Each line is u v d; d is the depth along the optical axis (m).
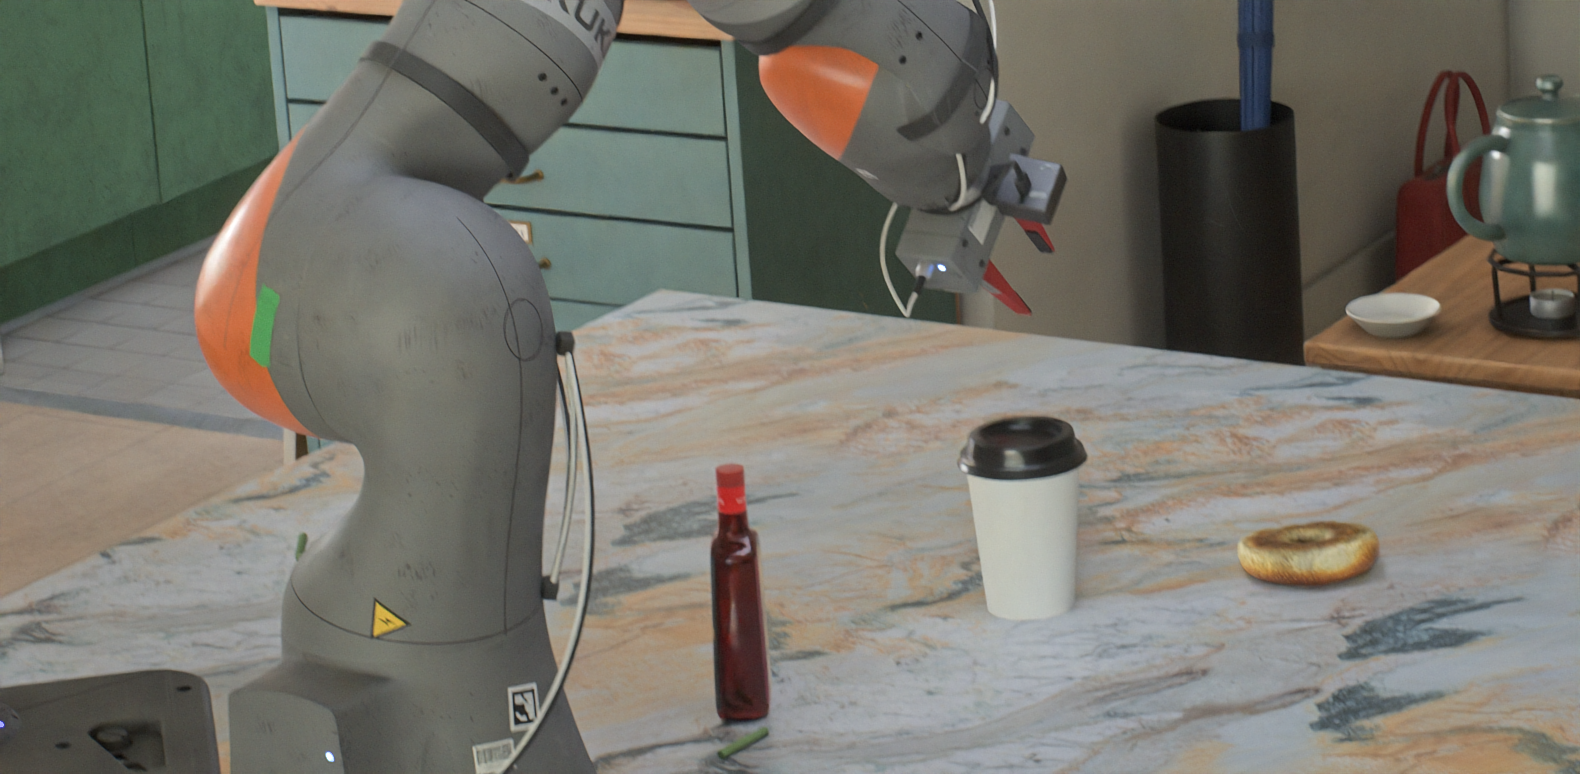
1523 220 4.023
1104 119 5.978
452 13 3.004
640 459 3.849
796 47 3.392
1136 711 3.238
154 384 6.732
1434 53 6.867
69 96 7.047
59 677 3.421
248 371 2.942
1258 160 5.948
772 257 5.375
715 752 3.210
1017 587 3.420
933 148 3.401
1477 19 6.998
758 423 3.925
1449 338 4.069
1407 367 4.038
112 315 7.097
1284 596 3.444
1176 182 5.977
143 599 3.579
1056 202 3.527
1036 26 5.807
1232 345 5.993
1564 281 4.216
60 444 6.477
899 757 3.182
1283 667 3.303
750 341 4.158
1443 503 3.623
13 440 6.507
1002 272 5.768
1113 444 3.815
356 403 2.905
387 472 2.916
